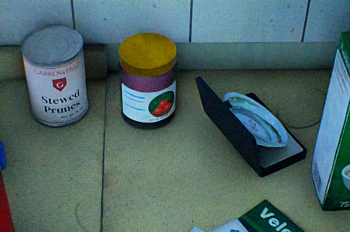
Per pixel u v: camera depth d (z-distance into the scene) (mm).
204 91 871
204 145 904
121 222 815
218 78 994
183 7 926
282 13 938
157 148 898
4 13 919
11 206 827
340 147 753
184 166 878
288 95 973
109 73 997
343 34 726
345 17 946
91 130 918
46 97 885
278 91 978
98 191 847
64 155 886
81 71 888
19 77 979
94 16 930
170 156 889
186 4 922
